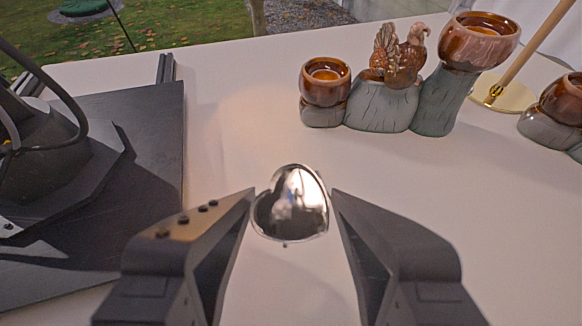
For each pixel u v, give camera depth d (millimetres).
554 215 324
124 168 335
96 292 268
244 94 507
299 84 398
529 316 251
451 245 71
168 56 554
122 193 309
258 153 400
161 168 335
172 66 540
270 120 453
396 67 330
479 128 435
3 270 250
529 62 583
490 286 269
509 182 359
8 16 2856
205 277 99
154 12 2904
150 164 340
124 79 548
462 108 472
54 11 2934
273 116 461
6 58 2194
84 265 252
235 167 381
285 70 568
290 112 468
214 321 93
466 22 332
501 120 448
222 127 442
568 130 372
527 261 286
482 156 392
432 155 394
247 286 271
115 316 58
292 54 618
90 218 287
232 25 2635
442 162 384
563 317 250
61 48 2314
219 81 540
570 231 309
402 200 340
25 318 253
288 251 296
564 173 369
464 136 422
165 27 2614
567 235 306
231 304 260
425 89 378
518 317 250
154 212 291
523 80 533
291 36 687
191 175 372
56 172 291
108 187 315
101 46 2334
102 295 266
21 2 3172
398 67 329
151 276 68
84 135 186
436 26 723
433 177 366
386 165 381
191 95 506
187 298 70
